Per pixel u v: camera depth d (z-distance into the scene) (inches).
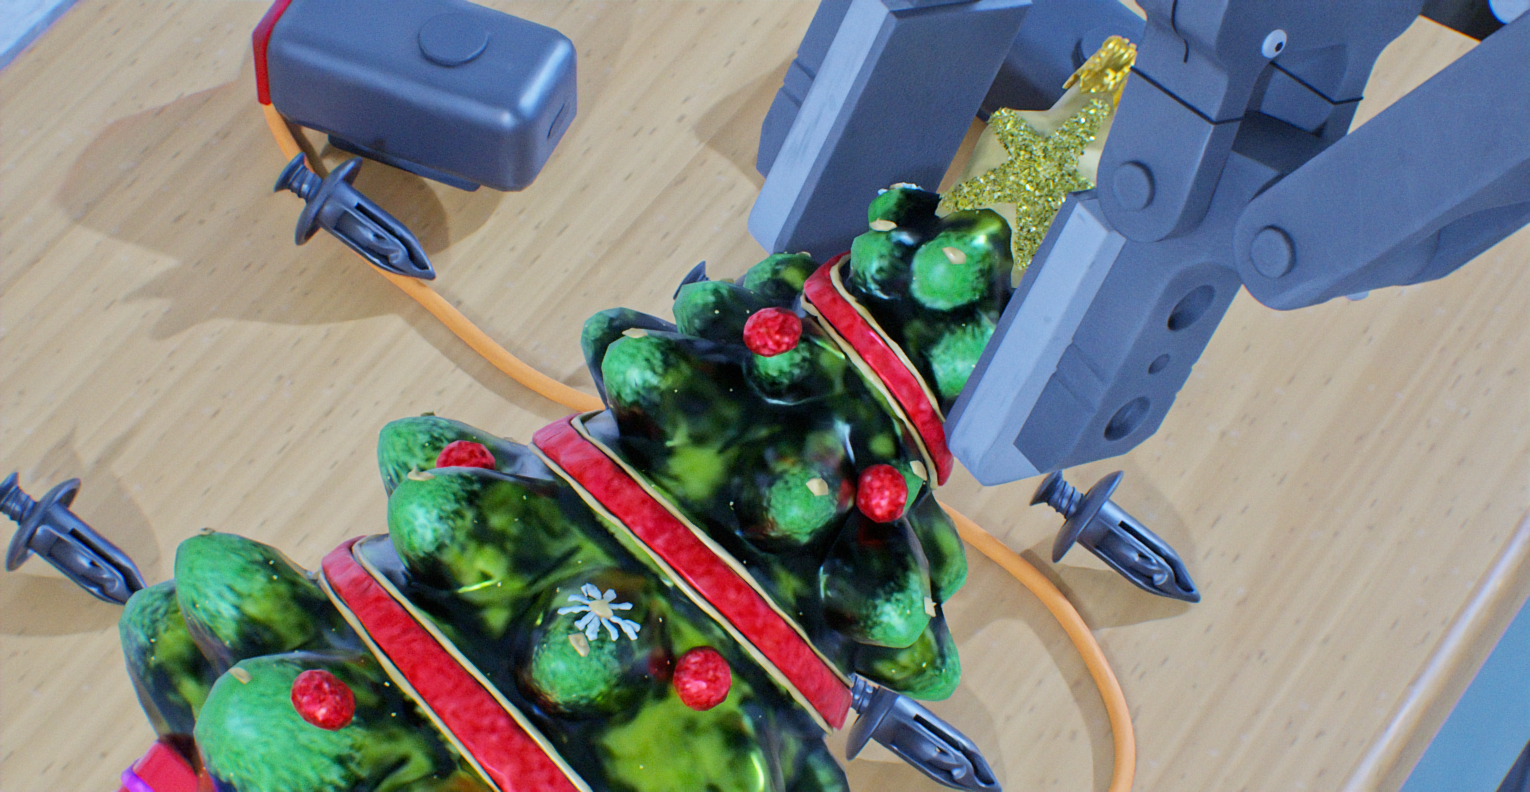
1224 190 16.33
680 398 17.12
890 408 17.34
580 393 28.44
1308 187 15.77
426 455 17.62
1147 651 27.23
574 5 31.20
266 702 16.19
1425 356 29.03
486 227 29.64
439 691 16.49
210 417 28.38
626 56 30.85
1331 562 27.77
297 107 29.72
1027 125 17.71
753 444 17.11
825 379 17.23
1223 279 16.92
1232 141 16.23
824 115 17.72
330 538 27.70
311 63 29.35
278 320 29.00
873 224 17.48
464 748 16.42
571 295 29.22
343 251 29.45
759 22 31.12
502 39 29.36
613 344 17.20
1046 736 26.74
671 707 16.74
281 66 29.46
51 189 29.79
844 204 18.08
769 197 18.05
